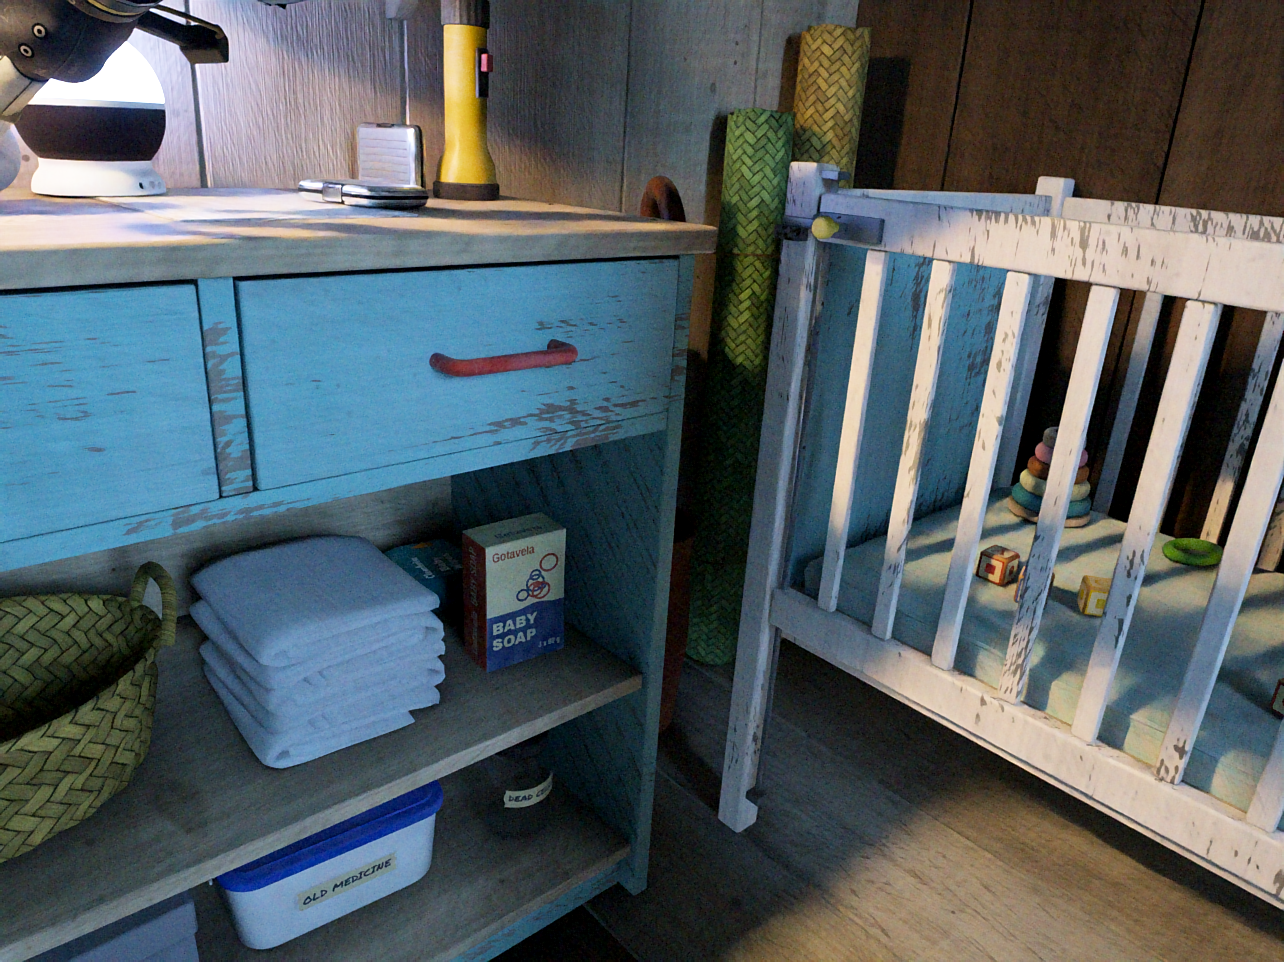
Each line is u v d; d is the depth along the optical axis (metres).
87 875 0.715
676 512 1.458
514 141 1.224
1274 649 0.975
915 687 0.997
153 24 0.517
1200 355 0.724
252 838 0.765
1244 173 1.201
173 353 0.589
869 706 1.592
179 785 0.820
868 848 1.264
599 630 1.096
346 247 0.633
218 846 0.754
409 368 0.708
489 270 0.729
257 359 0.627
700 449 1.584
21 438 0.545
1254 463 0.709
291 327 0.636
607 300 0.820
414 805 1.013
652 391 0.894
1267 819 0.751
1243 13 1.164
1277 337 1.173
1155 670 0.920
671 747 1.453
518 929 1.071
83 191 0.785
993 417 0.871
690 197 1.465
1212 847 0.785
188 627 1.076
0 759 0.673
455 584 1.140
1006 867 1.242
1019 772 1.440
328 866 0.955
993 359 0.859
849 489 1.022
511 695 0.987
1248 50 1.169
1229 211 1.223
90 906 0.686
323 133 1.054
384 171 1.010
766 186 1.384
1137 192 1.309
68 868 0.720
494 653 1.023
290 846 0.943
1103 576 1.126
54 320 0.538
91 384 0.562
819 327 1.013
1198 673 0.772
